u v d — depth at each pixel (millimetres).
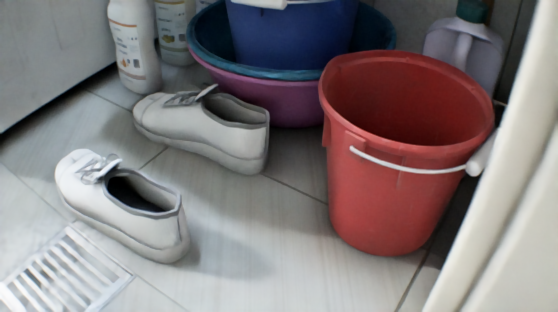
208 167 712
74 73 842
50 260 565
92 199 569
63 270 554
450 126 573
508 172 101
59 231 606
